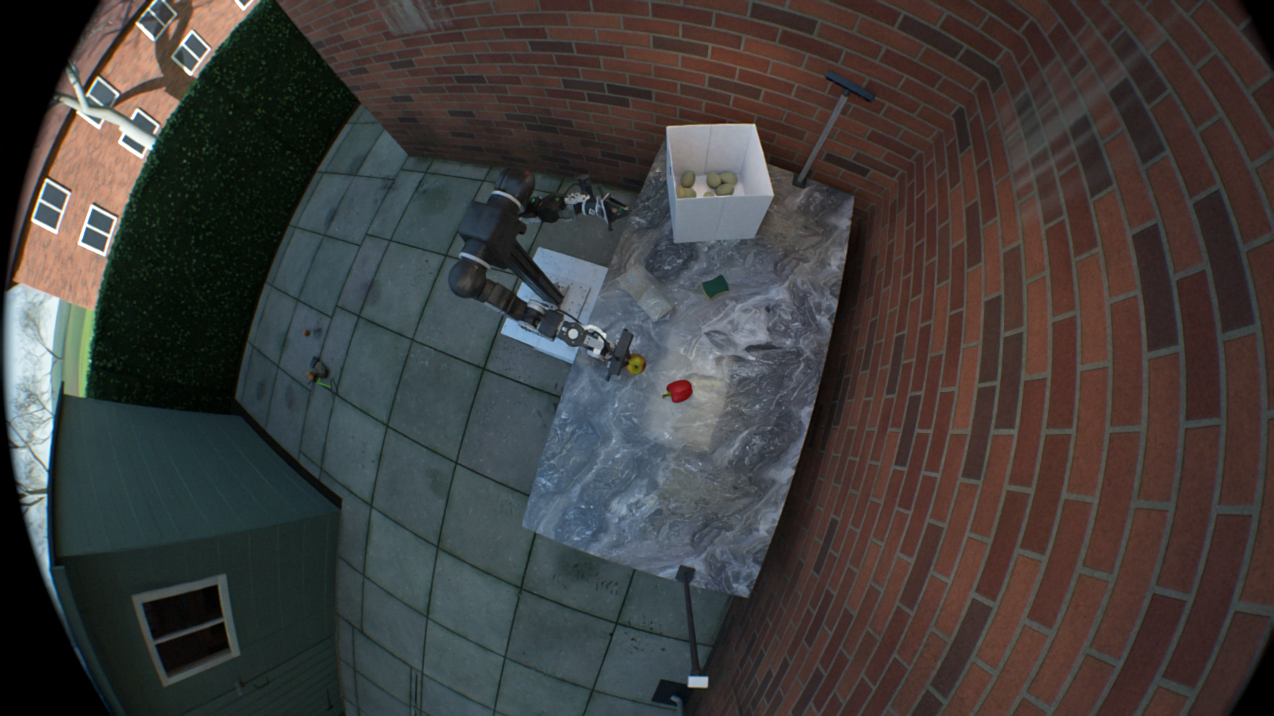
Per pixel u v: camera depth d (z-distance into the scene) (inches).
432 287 84.36
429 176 90.28
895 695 19.77
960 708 13.07
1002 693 10.84
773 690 38.47
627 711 65.78
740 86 47.97
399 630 67.36
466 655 67.38
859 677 25.48
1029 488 17.91
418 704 62.15
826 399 65.18
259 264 81.33
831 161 57.17
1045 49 16.93
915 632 22.44
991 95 27.92
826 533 47.20
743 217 49.91
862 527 39.07
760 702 39.49
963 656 16.11
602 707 65.88
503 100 62.58
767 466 50.91
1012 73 23.26
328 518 67.76
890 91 38.30
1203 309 5.68
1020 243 24.25
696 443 51.43
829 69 39.24
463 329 82.27
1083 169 15.69
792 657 39.20
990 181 29.24
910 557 28.35
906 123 42.23
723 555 48.59
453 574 71.76
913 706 17.16
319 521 64.18
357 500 73.86
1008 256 25.91
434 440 77.57
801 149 57.18
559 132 70.99
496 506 75.26
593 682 67.43
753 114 53.03
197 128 35.93
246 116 52.68
